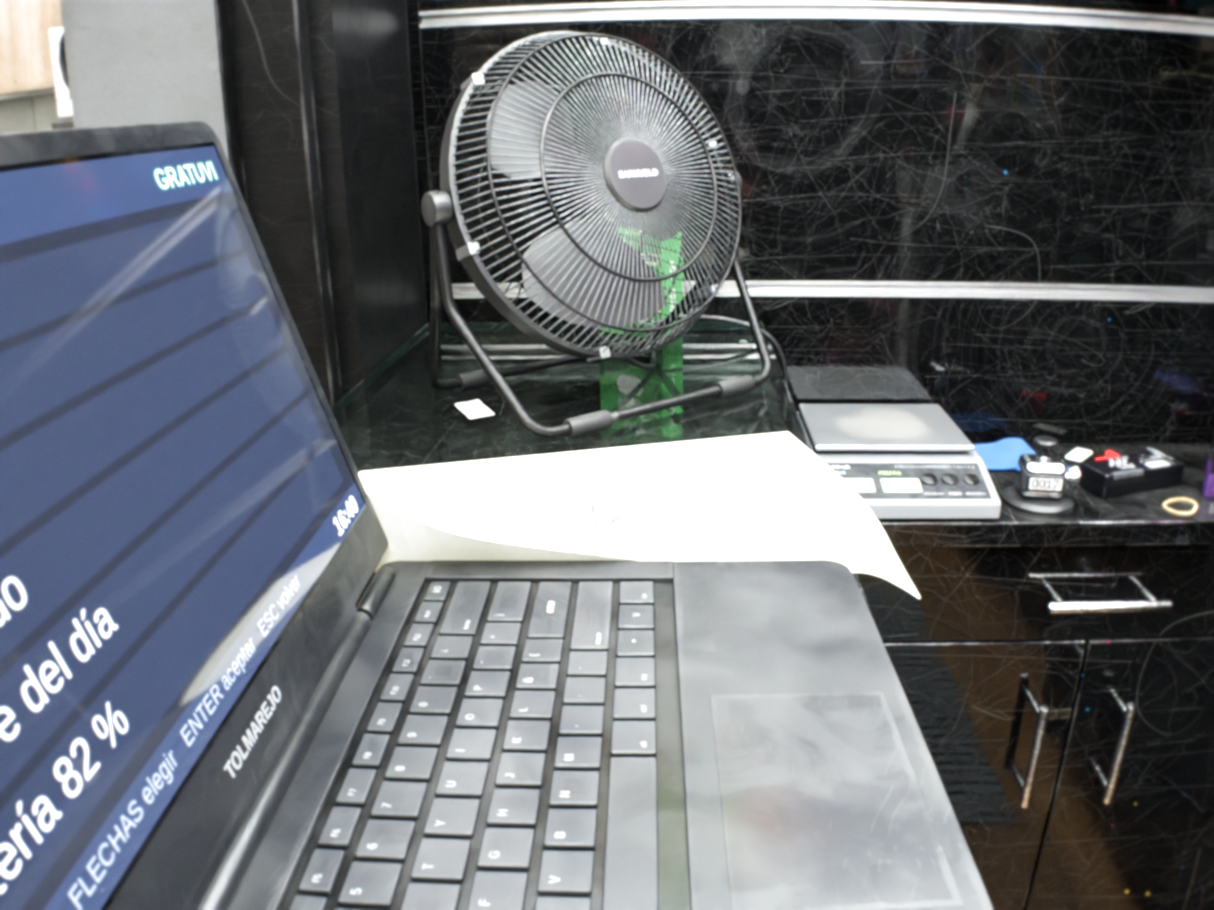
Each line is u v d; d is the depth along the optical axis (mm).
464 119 975
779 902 246
